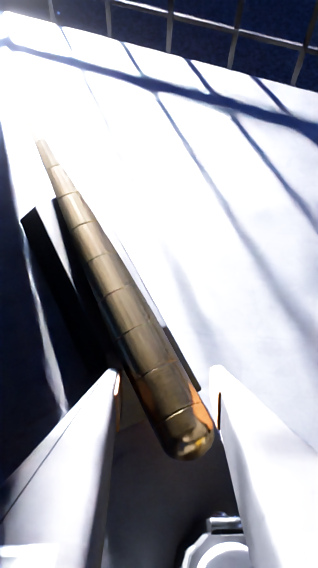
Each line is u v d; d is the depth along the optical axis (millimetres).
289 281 265
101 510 122
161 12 347
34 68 341
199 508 211
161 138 312
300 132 316
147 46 1510
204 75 340
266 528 105
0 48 350
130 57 348
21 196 288
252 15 1593
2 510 109
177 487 215
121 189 292
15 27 361
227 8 1608
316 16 306
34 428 226
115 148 307
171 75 340
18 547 98
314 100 331
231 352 245
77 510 109
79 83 334
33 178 295
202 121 319
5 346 244
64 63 343
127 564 201
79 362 241
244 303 258
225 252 273
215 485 216
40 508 109
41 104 324
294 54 1505
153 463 220
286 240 277
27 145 307
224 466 220
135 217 283
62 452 132
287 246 275
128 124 317
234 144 310
